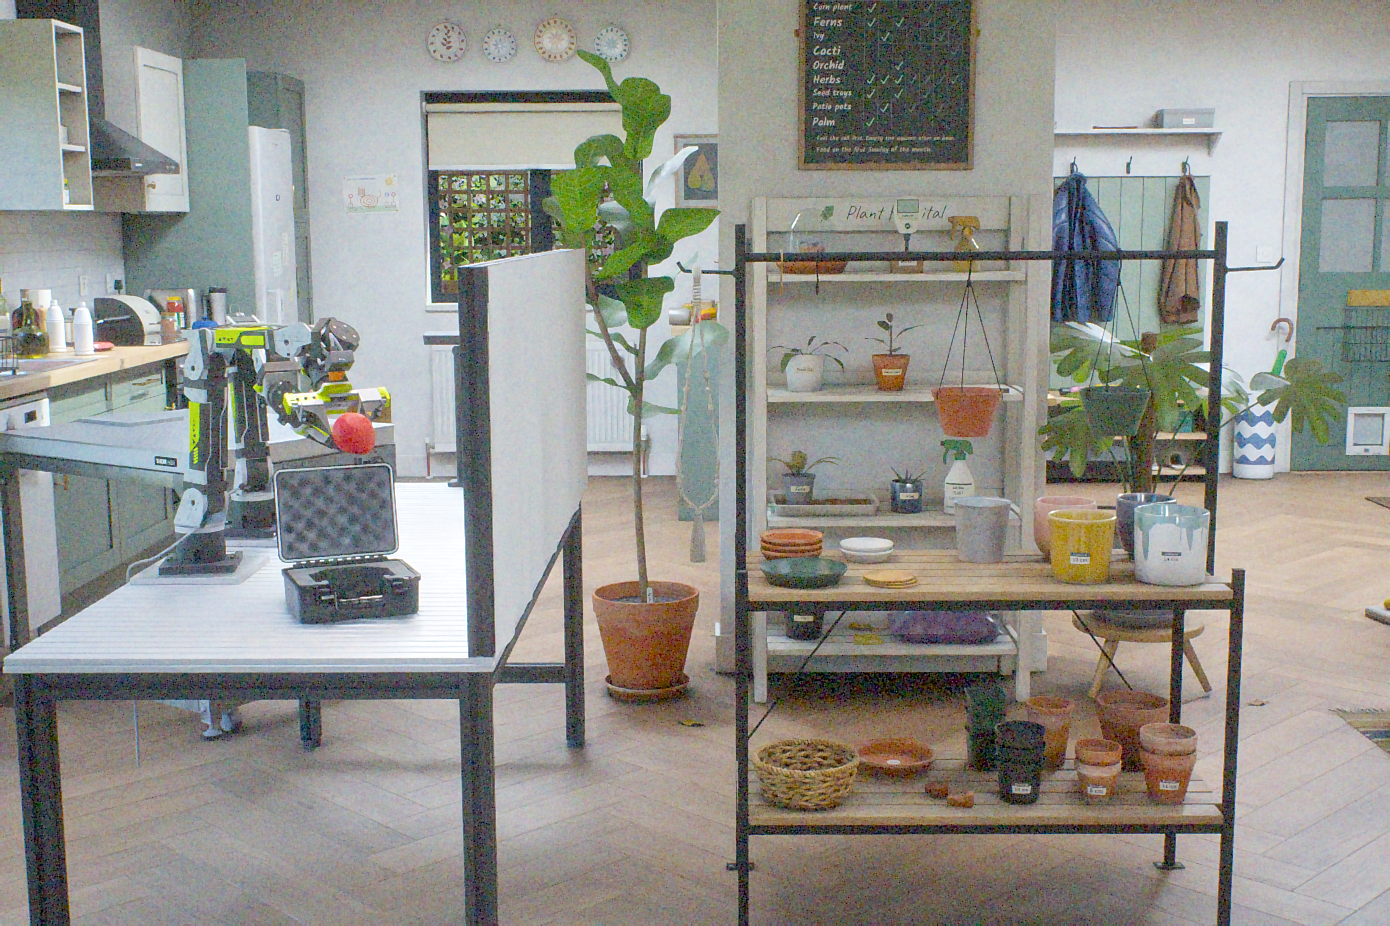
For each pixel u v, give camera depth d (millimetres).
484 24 8773
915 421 5002
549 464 3364
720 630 5104
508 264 2731
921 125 4862
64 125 6421
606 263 4596
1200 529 3094
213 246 7698
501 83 8818
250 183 7661
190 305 7505
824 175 4896
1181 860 3590
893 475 5027
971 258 3166
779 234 4923
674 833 3768
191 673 2613
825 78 4845
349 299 8995
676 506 8110
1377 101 8786
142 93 7044
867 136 4868
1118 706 3475
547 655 5327
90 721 4648
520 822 3843
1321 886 3446
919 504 4807
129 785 4114
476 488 2563
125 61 6991
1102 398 3167
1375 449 9052
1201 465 8914
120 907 3377
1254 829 3770
